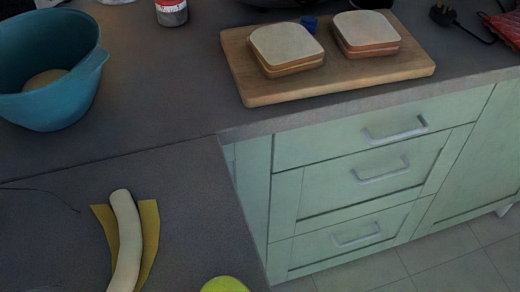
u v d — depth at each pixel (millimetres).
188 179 615
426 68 752
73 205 582
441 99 835
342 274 1474
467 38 854
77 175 616
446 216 1355
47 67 726
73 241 546
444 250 1531
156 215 572
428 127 832
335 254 1279
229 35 802
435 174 1078
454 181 1151
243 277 521
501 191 1366
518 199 1475
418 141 927
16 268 517
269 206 936
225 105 712
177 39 829
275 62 706
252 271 526
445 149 995
